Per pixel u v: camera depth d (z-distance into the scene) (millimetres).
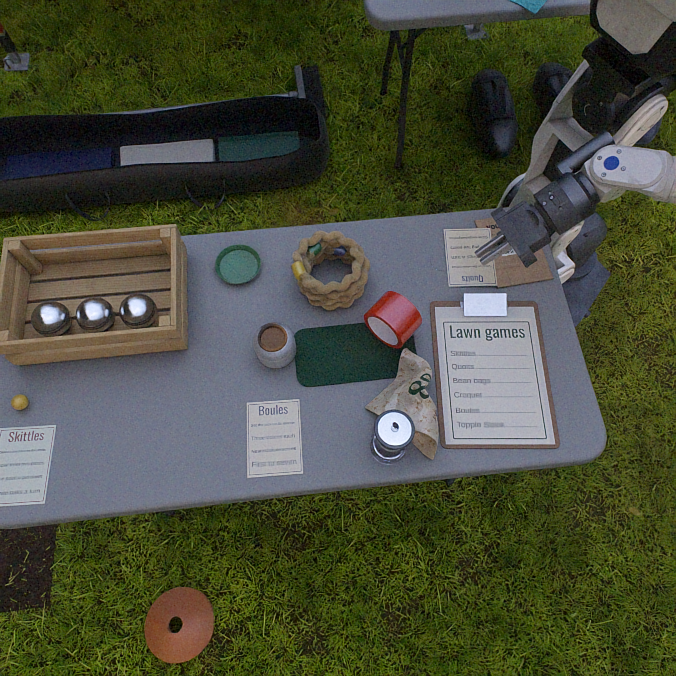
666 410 1925
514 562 1719
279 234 1310
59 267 1260
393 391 1115
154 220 2209
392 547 1743
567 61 2531
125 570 1691
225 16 2645
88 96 2435
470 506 1794
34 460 1101
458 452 1114
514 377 1172
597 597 1686
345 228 1318
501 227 1062
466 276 1266
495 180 2276
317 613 1655
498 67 2521
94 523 1768
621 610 1676
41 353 1135
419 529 1767
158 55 2550
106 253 1246
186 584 1701
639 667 1621
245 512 1781
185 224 2201
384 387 1166
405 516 1756
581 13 1646
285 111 2298
